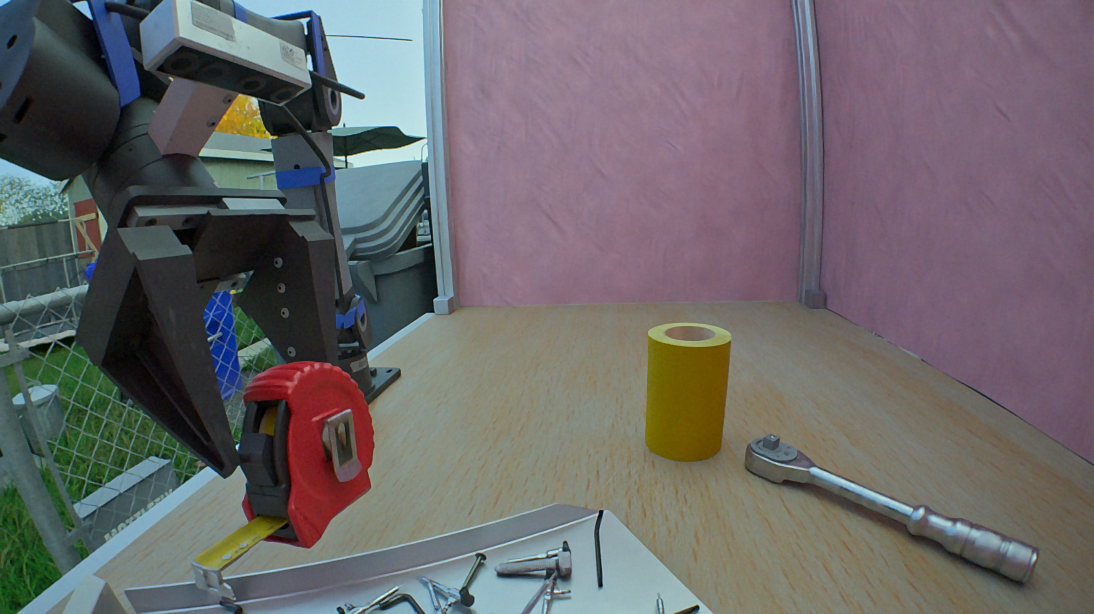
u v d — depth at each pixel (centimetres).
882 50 60.2
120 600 20.7
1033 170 33.8
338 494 19.3
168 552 26.5
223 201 18.0
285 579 24.3
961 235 47.8
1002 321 41.0
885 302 68.8
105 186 15.8
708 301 103.3
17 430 53.8
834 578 23.7
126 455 171.1
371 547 30.0
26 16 9.2
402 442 46.0
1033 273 35.4
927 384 49.3
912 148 57.0
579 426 48.5
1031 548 17.9
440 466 41.4
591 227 102.9
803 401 49.6
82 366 300.8
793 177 93.7
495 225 105.0
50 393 174.6
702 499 34.3
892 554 24.3
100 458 154.1
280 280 22.6
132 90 16.0
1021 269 37.4
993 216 41.6
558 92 96.2
